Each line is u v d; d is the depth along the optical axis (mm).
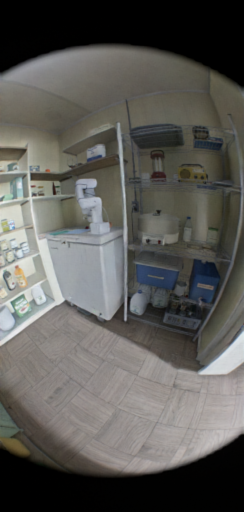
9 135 657
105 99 597
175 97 396
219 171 611
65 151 1044
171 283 898
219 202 724
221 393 349
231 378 416
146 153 848
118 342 1027
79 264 1063
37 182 1231
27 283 1194
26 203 1041
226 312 563
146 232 847
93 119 877
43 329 1146
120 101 628
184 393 484
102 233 944
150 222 797
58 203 1595
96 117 850
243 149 270
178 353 825
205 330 832
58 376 693
